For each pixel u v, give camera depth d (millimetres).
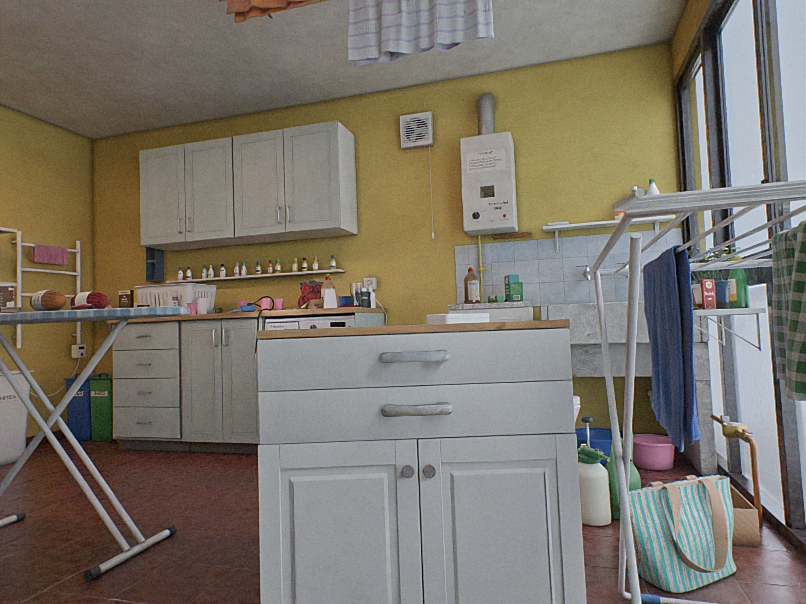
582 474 2042
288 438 1279
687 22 2865
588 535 1937
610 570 1667
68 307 4251
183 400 3474
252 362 3339
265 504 1269
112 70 3379
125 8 2745
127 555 1872
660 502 1597
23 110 3932
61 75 3425
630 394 1009
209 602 1563
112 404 3971
